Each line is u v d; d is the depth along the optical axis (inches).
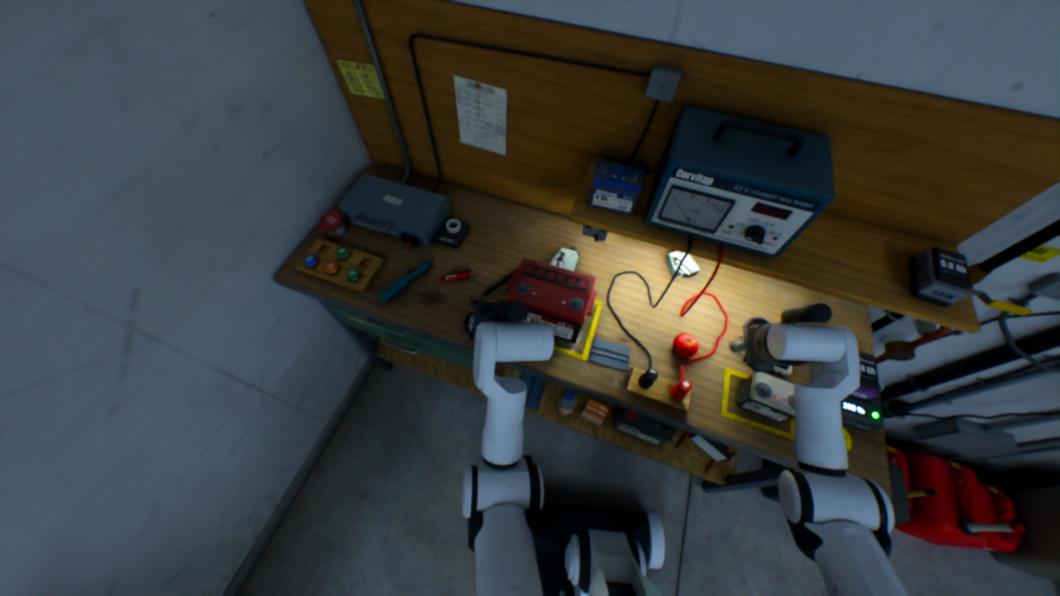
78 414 31.27
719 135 29.73
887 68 27.33
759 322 34.27
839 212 36.66
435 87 40.95
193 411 41.14
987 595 58.49
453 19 34.34
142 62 28.38
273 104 39.18
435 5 33.88
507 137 43.09
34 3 22.84
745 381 37.61
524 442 68.83
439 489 64.71
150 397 36.37
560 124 39.36
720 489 60.39
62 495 31.94
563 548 54.51
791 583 58.85
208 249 37.34
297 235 47.42
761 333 31.12
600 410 58.41
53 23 23.77
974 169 29.86
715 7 27.88
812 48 27.88
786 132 28.10
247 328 44.53
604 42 31.59
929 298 31.68
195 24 30.78
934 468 59.83
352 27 38.51
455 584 58.10
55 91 24.71
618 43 31.29
